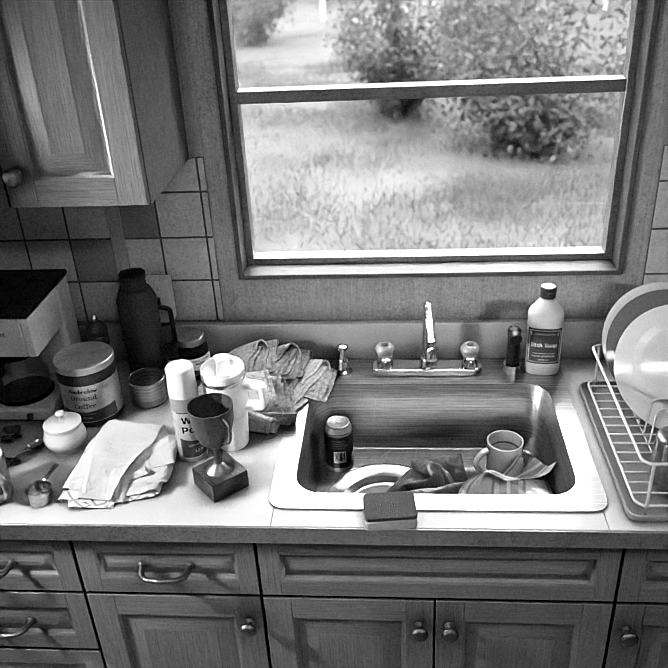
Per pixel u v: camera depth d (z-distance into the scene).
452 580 1.500
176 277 1.904
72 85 1.375
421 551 1.465
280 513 1.466
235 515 1.467
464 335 1.896
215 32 1.622
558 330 1.780
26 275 1.812
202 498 1.514
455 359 1.928
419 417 1.870
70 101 1.388
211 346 1.961
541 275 1.833
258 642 1.617
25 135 1.426
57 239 1.878
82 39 1.342
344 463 1.834
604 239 1.866
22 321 1.644
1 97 1.392
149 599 1.578
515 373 1.843
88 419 1.731
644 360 1.584
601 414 1.648
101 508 1.502
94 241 1.872
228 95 1.738
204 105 1.702
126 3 1.360
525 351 1.836
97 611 1.605
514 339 1.788
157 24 1.534
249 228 1.897
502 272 1.836
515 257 1.886
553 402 1.738
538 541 1.407
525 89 1.697
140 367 1.870
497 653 1.585
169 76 1.611
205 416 1.507
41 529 1.477
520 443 1.775
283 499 1.494
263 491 1.524
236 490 1.523
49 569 1.567
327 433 1.804
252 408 1.588
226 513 1.473
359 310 1.917
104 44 1.336
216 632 1.613
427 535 1.418
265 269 1.912
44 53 1.351
